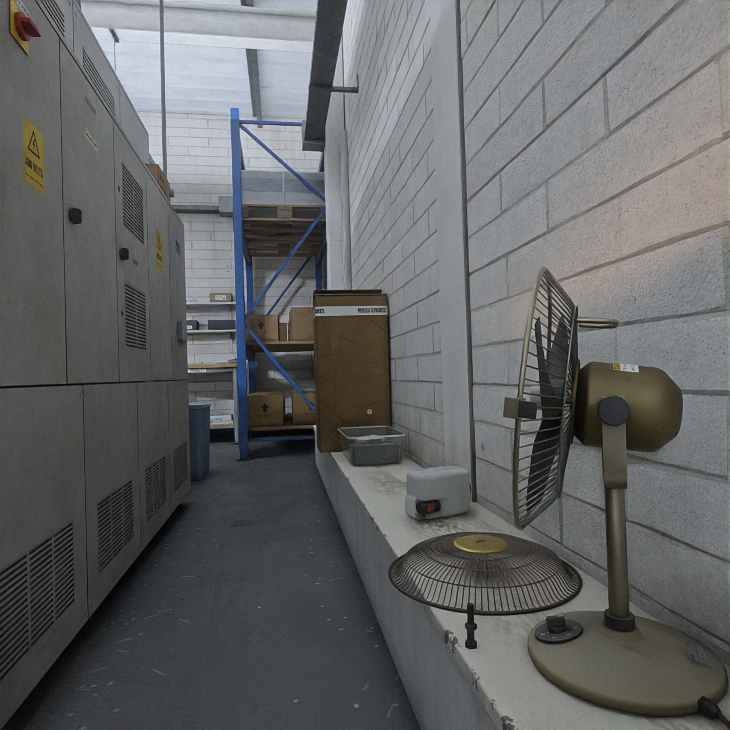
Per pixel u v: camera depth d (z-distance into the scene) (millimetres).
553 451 784
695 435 750
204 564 2028
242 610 1618
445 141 1770
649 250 836
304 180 4682
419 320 2207
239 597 1714
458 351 1701
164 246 2512
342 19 2901
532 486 735
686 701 604
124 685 1239
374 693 1179
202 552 2168
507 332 1360
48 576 1189
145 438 2064
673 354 788
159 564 2043
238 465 4274
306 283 6438
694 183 739
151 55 5160
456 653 775
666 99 787
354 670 1272
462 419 1681
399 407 2630
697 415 746
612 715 612
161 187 2543
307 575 1884
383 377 2787
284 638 1438
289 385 6383
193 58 5224
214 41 4302
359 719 1092
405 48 2310
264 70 5433
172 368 2618
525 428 1274
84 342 1448
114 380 1700
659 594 831
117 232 1777
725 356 695
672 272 784
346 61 4149
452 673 837
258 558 2076
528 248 1233
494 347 1446
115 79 2427
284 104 6127
